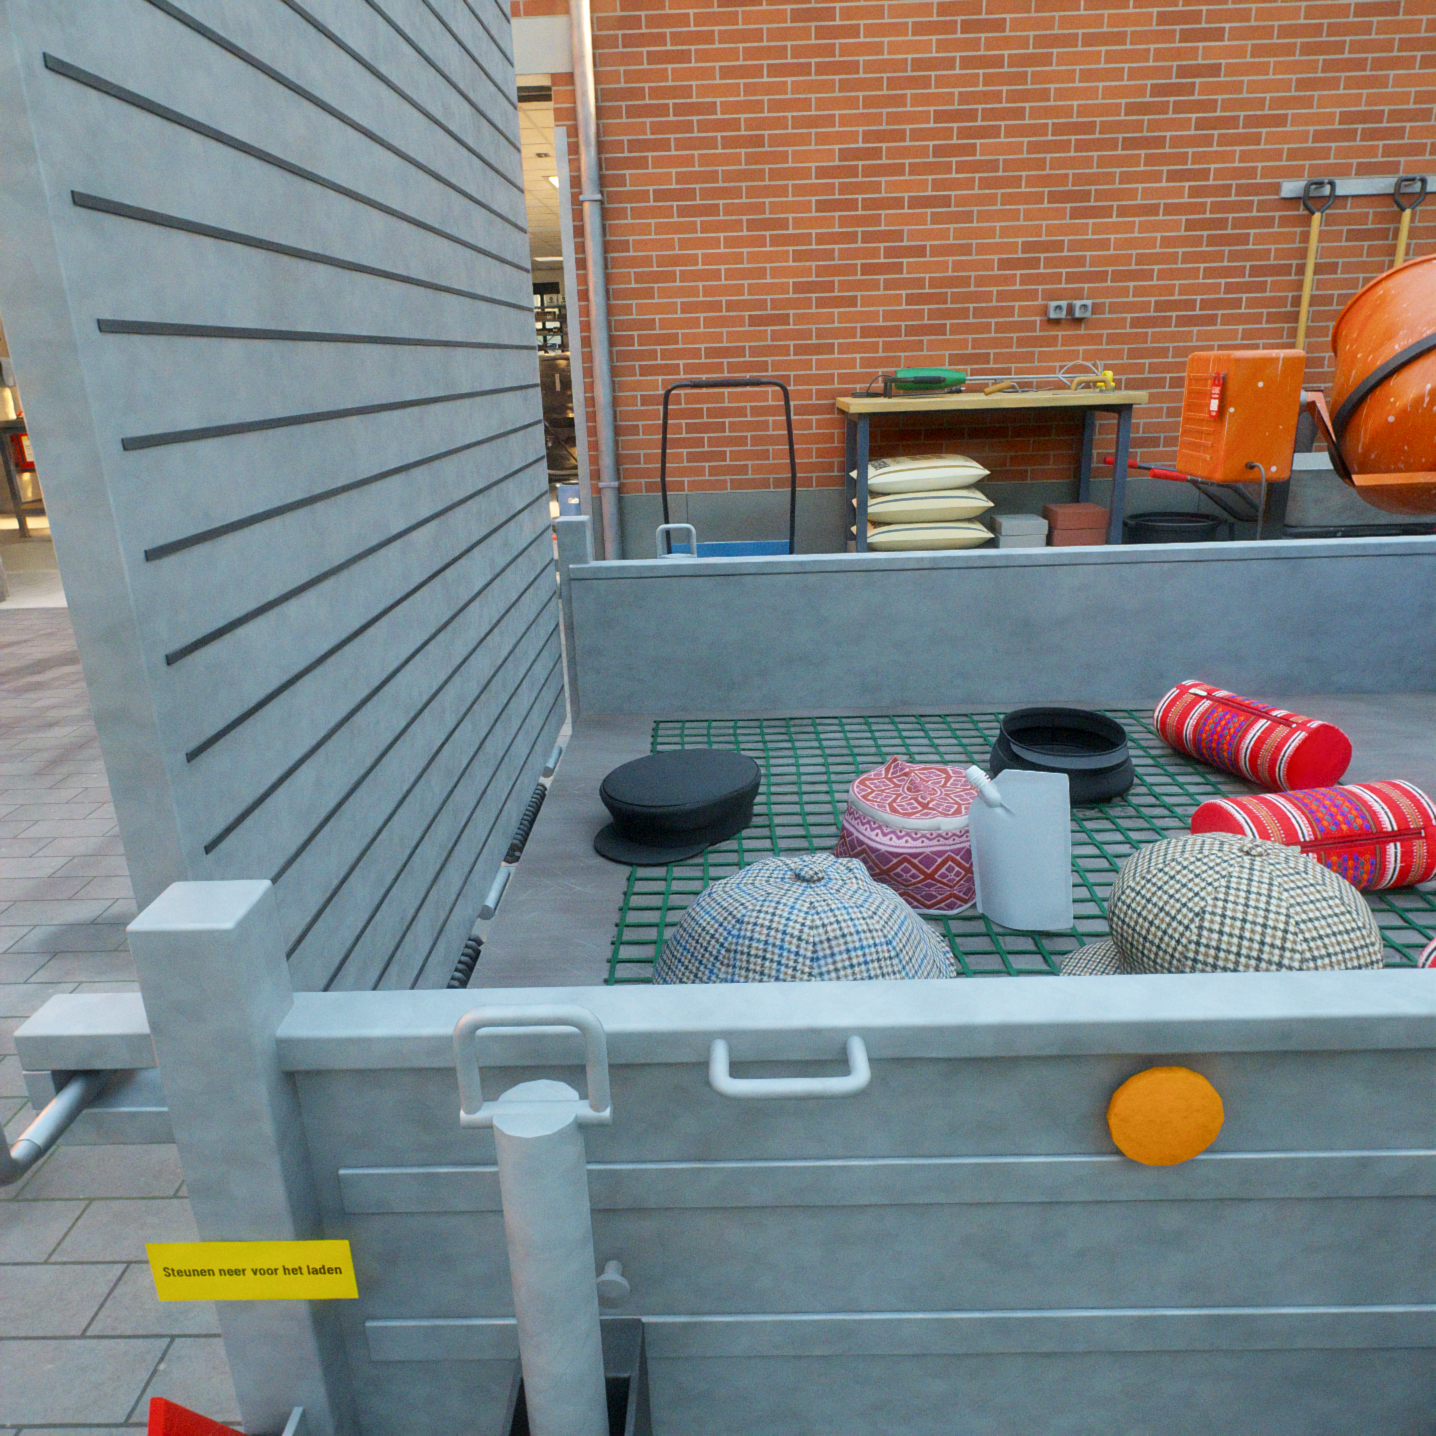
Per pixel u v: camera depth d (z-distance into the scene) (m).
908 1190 0.596
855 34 4.465
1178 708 1.576
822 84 4.526
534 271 19.899
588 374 4.914
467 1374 0.651
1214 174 4.616
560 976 1.096
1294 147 4.578
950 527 4.660
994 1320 0.625
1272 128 4.556
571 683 1.905
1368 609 1.835
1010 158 4.606
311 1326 0.598
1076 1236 0.611
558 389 9.136
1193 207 4.658
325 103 0.813
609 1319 0.630
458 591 1.173
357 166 0.885
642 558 5.184
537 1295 0.516
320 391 0.791
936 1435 0.662
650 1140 0.593
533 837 1.421
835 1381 0.649
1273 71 4.488
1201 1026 0.550
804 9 4.439
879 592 1.837
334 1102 0.588
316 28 0.803
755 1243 0.615
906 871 1.166
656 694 1.901
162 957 0.522
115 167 0.532
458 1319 0.634
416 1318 0.636
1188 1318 0.623
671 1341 0.634
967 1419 0.657
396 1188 0.600
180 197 0.595
